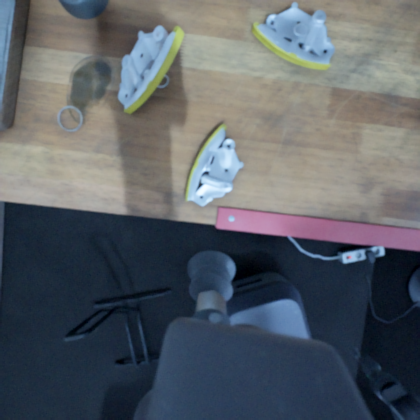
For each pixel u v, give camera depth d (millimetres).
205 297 82
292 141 271
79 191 271
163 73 226
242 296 946
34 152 266
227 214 274
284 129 270
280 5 258
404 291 1177
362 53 265
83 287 1136
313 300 1170
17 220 1099
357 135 273
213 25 258
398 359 1210
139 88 240
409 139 275
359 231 280
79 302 1142
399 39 264
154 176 271
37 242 1111
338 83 267
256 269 1149
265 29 251
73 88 260
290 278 1157
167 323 1163
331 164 275
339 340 1193
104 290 1140
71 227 1108
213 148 261
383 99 270
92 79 260
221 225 275
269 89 266
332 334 1189
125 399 1194
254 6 257
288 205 278
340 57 264
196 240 1128
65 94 261
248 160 272
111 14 255
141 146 268
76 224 1108
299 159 274
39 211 1098
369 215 282
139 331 1068
